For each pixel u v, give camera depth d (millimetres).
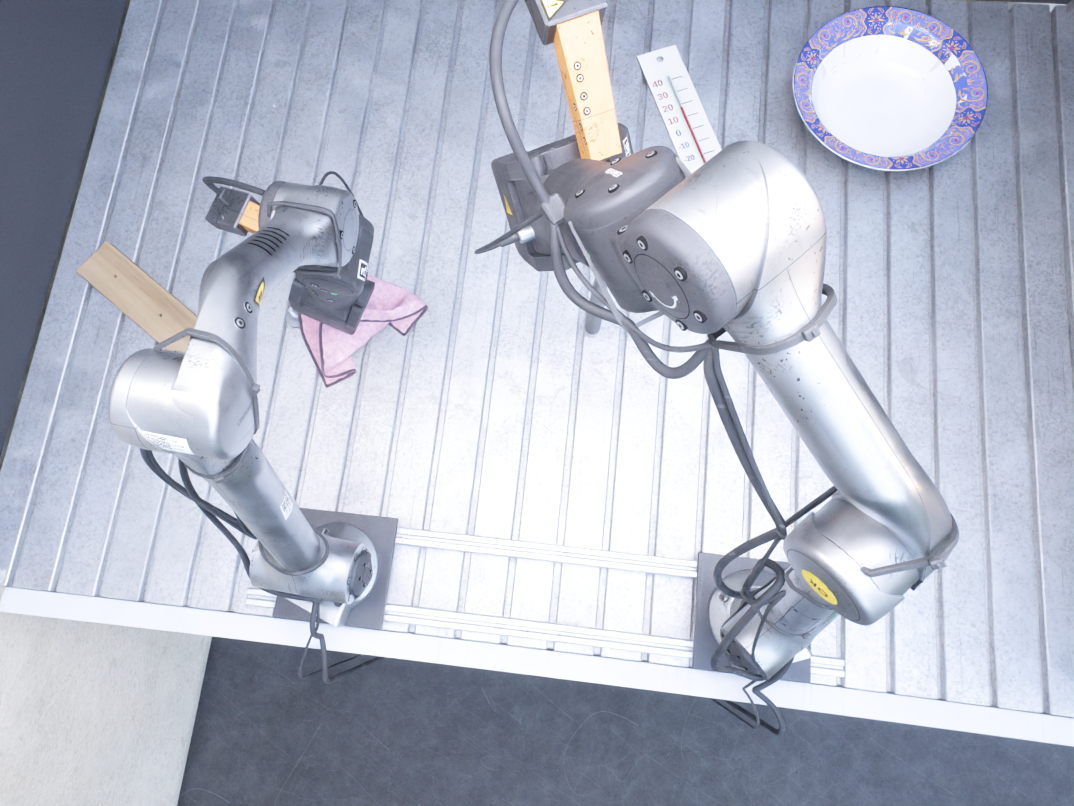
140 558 936
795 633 679
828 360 343
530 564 914
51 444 977
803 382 346
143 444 477
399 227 1032
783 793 1680
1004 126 1031
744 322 341
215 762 1744
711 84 1067
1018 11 1074
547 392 966
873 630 880
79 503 956
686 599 897
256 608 915
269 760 1741
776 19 1088
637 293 401
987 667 866
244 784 1730
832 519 435
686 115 1052
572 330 986
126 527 946
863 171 1024
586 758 1714
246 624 914
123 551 939
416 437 959
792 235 319
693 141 1041
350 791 1717
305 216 602
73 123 1050
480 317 995
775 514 452
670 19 1096
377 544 902
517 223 561
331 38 1112
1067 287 982
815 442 363
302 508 916
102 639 1355
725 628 756
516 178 522
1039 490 912
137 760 1521
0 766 1133
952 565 894
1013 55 1064
